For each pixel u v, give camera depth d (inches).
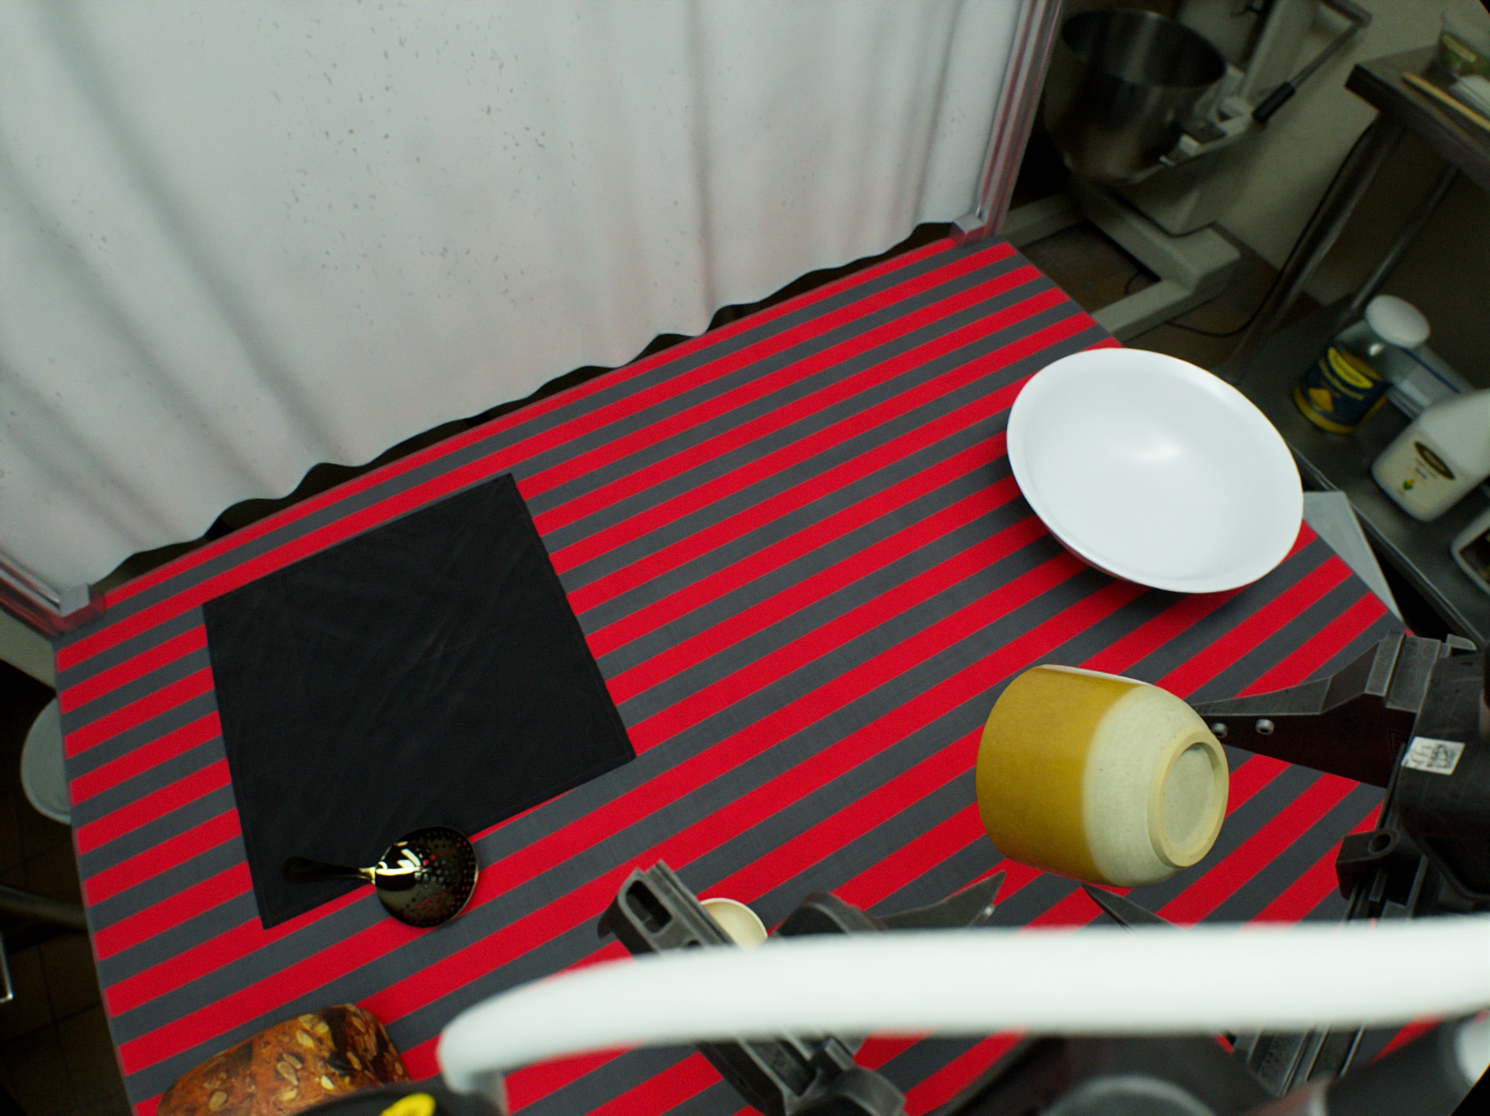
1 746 54.97
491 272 26.85
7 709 56.62
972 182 35.73
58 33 15.34
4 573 23.55
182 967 20.98
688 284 31.39
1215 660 25.57
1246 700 10.62
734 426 31.12
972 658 25.83
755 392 32.03
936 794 23.56
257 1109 15.29
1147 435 28.84
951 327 33.78
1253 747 10.92
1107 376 28.18
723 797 23.63
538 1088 19.61
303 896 22.12
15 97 15.60
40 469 23.73
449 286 26.57
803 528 28.57
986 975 2.14
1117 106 55.34
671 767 24.13
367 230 23.64
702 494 29.43
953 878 22.29
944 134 33.51
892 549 28.05
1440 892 7.03
